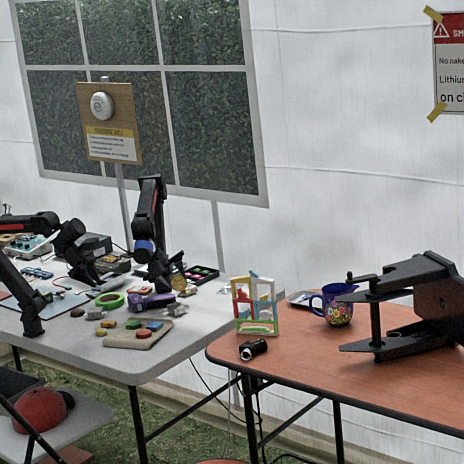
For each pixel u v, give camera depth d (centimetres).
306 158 291.6
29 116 385.5
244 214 318.7
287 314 282.6
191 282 316.3
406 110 261.3
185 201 337.0
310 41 275.8
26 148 394.9
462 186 256.5
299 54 280.0
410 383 230.9
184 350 267.3
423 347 244.9
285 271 313.9
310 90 281.8
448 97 249.6
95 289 316.9
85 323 293.3
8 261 283.6
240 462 254.2
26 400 285.5
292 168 297.2
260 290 304.8
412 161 265.2
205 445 349.0
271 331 268.9
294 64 282.7
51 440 278.4
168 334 277.5
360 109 271.7
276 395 336.7
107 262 338.5
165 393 382.7
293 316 280.5
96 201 373.2
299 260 307.9
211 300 300.9
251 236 319.8
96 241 271.2
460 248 263.3
